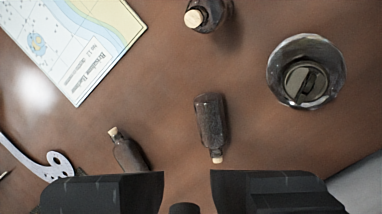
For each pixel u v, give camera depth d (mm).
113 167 500
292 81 258
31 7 406
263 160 386
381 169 321
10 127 557
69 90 451
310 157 360
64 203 94
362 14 276
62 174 553
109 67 404
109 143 477
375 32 278
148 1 346
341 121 327
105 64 404
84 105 459
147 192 130
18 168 611
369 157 351
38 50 437
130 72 400
